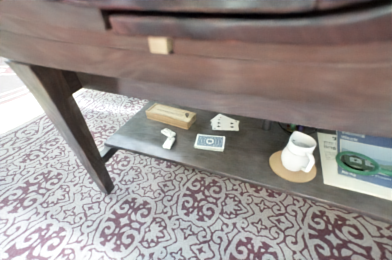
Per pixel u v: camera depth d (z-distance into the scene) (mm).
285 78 238
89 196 707
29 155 879
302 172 534
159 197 690
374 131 342
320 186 506
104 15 239
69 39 316
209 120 739
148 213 648
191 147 631
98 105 1178
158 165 801
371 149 584
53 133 990
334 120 350
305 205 648
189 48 255
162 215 640
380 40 164
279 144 626
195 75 276
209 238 582
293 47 215
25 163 844
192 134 681
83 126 531
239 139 651
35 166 828
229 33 193
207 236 586
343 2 157
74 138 516
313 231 588
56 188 740
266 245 562
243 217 625
